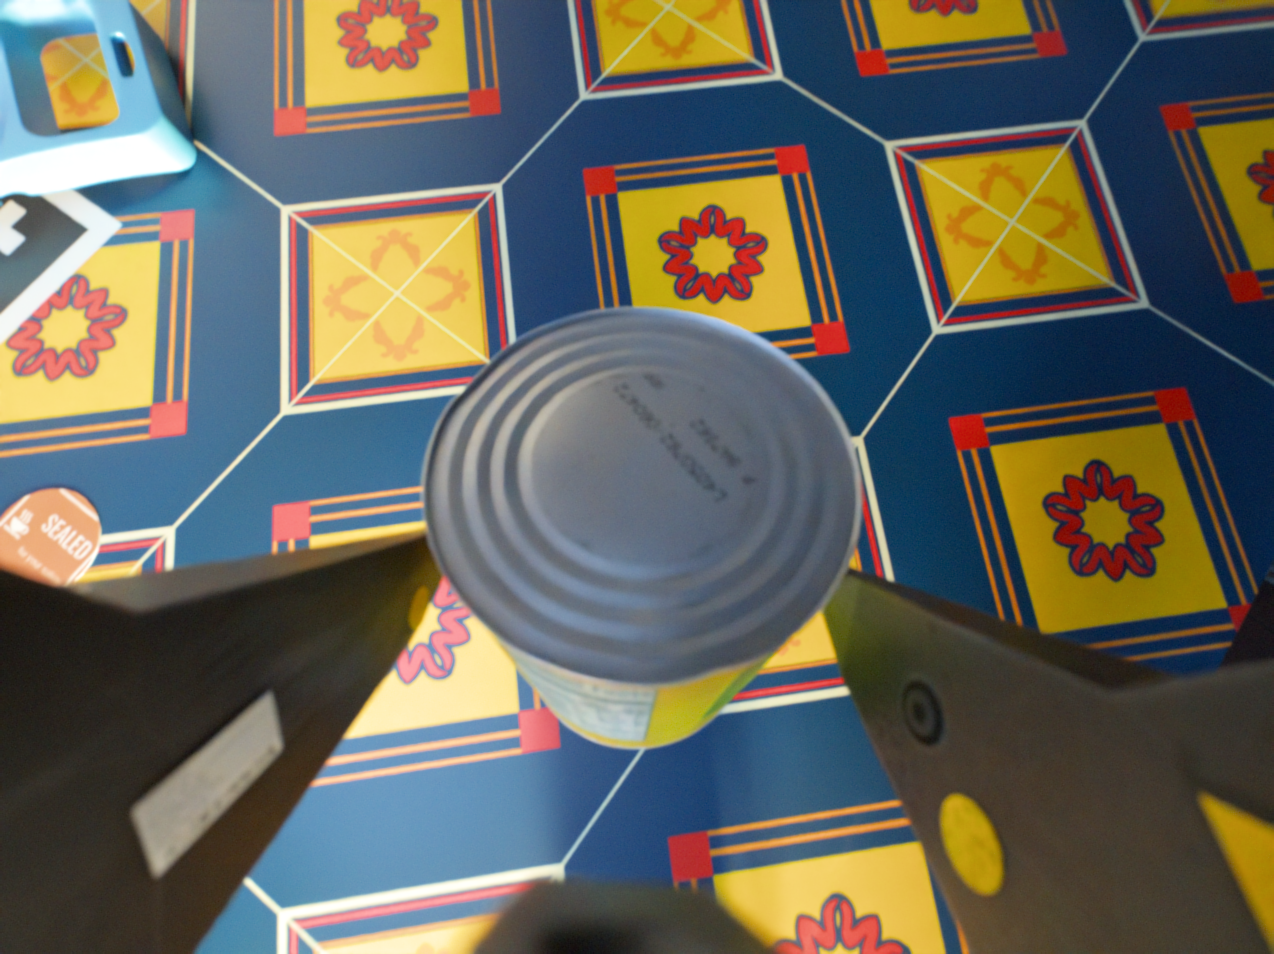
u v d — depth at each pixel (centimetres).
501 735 24.1
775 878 23.1
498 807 23.5
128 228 29.0
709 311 28.5
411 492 26.3
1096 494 26.8
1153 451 27.3
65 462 26.3
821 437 10.0
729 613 8.2
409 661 24.7
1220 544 26.4
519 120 30.7
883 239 29.5
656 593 8.3
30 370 27.3
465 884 22.9
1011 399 27.7
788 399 10.5
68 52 31.2
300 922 22.6
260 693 6.1
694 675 7.6
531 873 23.0
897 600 8.0
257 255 28.8
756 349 11.1
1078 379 28.0
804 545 8.8
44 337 27.6
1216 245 29.8
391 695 24.4
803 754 24.2
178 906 5.5
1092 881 5.0
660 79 31.5
